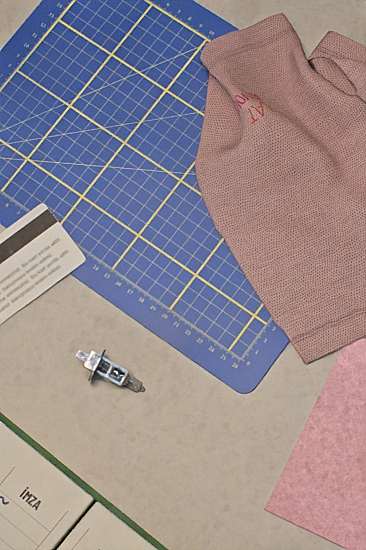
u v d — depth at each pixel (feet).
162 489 3.274
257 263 3.394
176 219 3.447
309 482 3.250
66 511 3.231
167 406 3.328
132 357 3.365
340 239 3.404
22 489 3.250
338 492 3.240
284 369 3.339
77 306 3.407
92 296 3.412
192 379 3.343
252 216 3.431
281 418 3.307
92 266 3.424
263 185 3.425
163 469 3.287
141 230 3.443
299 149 3.406
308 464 3.262
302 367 3.338
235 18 3.598
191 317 3.377
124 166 3.492
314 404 3.312
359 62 3.444
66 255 3.429
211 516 3.251
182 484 3.275
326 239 3.402
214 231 3.433
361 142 3.461
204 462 3.287
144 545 3.201
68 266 3.422
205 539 3.237
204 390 3.334
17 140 3.526
